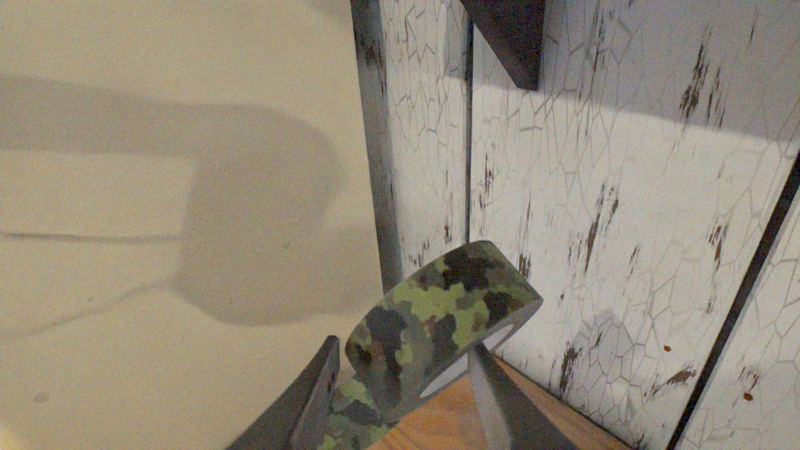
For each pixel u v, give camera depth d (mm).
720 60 249
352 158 477
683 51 262
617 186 329
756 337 296
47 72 276
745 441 332
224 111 364
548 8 314
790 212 255
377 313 154
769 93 238
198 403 450
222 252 409
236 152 384
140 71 312
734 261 287
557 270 406
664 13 261
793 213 253
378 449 425
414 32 422
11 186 283
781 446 312
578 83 319
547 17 317
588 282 385
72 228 317
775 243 267
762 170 255
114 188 327
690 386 350
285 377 525
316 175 452
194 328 416
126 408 396
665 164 296
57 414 355
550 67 331
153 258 366
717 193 279
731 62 246
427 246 552
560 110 339
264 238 435
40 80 275
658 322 348
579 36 305
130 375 388
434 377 151
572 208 367
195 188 370
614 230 345
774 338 287
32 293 313
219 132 367
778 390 298
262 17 358
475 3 273
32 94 275
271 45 371
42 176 293
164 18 310
